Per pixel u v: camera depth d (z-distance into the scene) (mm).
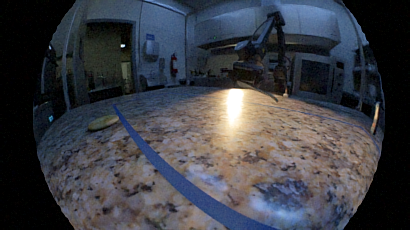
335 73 768
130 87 5072
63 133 125
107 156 102
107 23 949
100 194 53
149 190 72
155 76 2010
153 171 93
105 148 116
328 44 926
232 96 526
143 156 113
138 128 185
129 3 1029
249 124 203
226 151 128
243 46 332
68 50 545
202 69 2887
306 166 87
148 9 1381
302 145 124
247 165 103
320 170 75
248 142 144
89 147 110
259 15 1183
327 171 70
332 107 368
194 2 1966
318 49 1158
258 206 60
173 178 88
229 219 53
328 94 911
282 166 95
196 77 2375
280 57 578
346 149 87
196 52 2822
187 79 1292
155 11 1513
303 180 72
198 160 113
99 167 82
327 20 568
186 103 381
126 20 1163
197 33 1960
